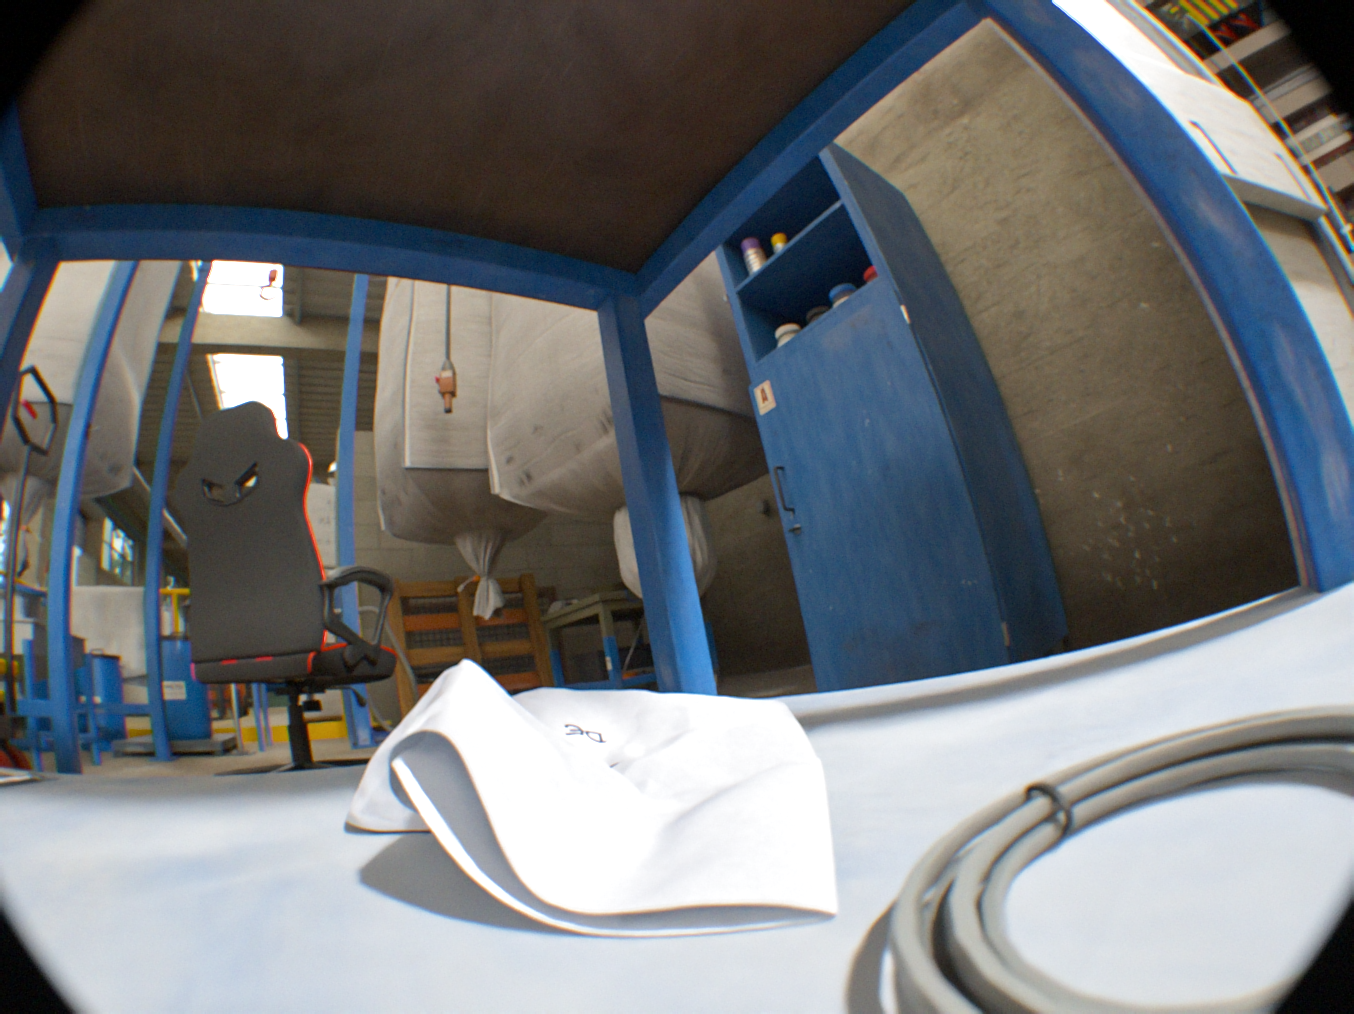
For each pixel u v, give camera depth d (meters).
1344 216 0.325
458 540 2.644
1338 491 0.136
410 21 0.321
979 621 0.926
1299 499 0.160
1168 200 0.202
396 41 0.337
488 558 2.652
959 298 1.429
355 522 3.768
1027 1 0.236
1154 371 0.977
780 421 1.356
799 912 0.099
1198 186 0.183
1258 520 0.763
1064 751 0.146
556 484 2.002
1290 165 0.280
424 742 0.147
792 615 3.674
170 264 2.268
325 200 0.490
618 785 0.189
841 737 0.283
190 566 1.172
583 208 0.626
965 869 0.078
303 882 0.132
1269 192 0.276
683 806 0.205
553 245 0.681
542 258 0.679
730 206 0.606
